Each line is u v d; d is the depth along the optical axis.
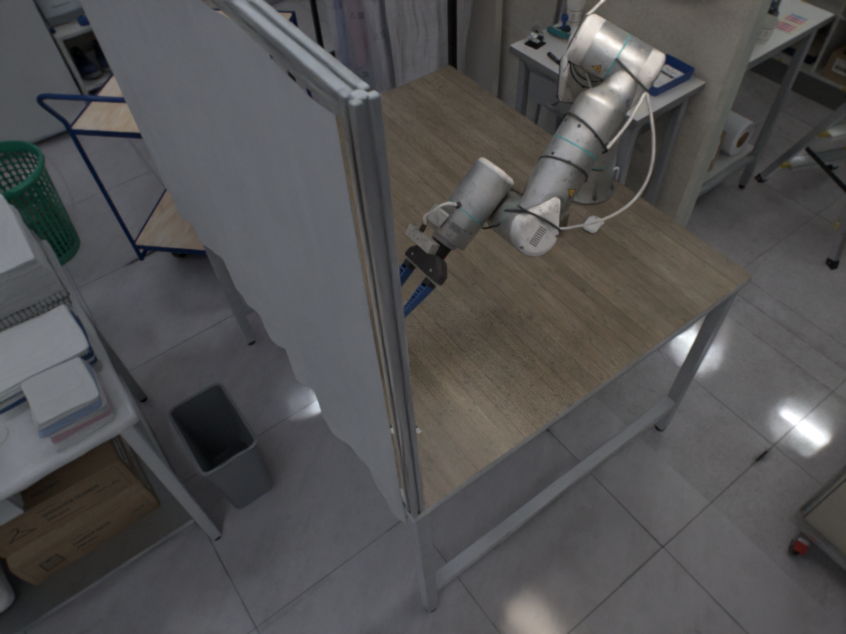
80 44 4.024
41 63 3.386
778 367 2.539
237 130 0.860
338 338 1.004
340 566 2.128
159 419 2.509
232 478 2.081
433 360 1.597
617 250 1.805
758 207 3.110
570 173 1.300
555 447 2.364
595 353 1.590
